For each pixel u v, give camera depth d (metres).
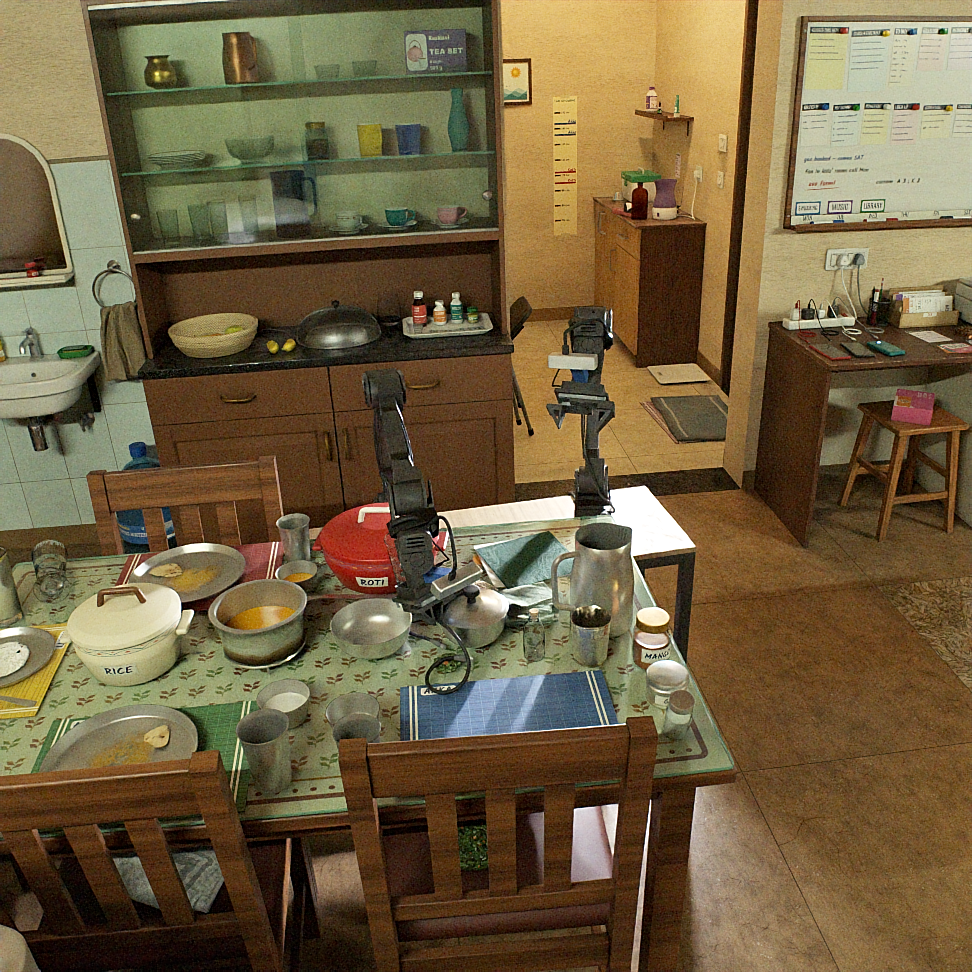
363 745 1.179
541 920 1.470
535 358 5.599
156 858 1.249
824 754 2.411
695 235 5.043
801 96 3.153
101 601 1.592
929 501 3.701
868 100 3.191
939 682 2.656
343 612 1.700
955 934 1.887
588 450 2.239
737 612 3.038
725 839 2.166
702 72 4.850
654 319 5.239
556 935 1.945
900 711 2.550
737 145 4.442
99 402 3.390
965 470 3.503
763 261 3.433
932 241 3.465
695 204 5.173
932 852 2.092
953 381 3.534
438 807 1.245
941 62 3.153
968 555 3.302
